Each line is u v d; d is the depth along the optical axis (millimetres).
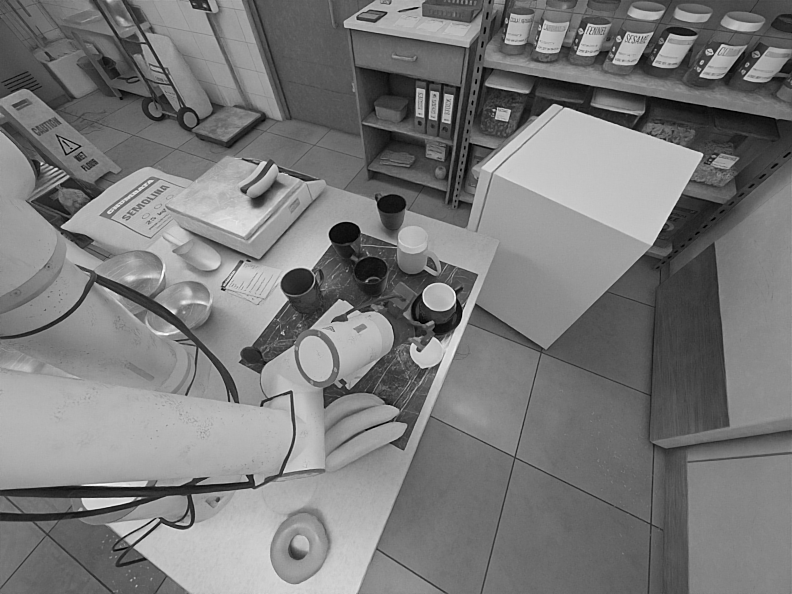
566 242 1099
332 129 2810
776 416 898
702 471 1152
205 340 765
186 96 2745
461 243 918
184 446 279
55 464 212
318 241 934
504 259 1368
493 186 1150
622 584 1130
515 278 1402
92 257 1214
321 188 1029
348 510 571
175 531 560
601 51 1448
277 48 2417
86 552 1214
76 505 407
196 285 801
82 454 222
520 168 1120
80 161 2325
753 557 890
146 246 1168
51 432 209
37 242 256
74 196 2123
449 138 1871
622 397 1486
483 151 1841
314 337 397
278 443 367
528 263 1288
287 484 596
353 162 2536
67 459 216
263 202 880
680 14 1142
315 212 1003
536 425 1427
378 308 595
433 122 1836
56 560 1202
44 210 1939
